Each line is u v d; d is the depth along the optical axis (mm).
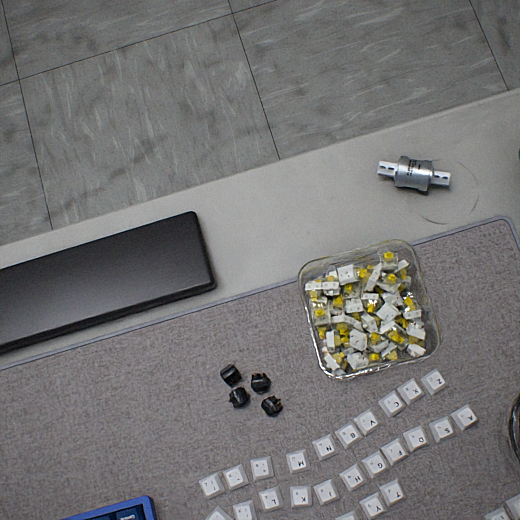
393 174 813
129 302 801
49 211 1664
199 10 1756
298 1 1739
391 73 1674
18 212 1670
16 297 817
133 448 779
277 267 816
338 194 831
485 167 823
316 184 836
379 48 1691
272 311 802
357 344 754
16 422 796
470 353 773
